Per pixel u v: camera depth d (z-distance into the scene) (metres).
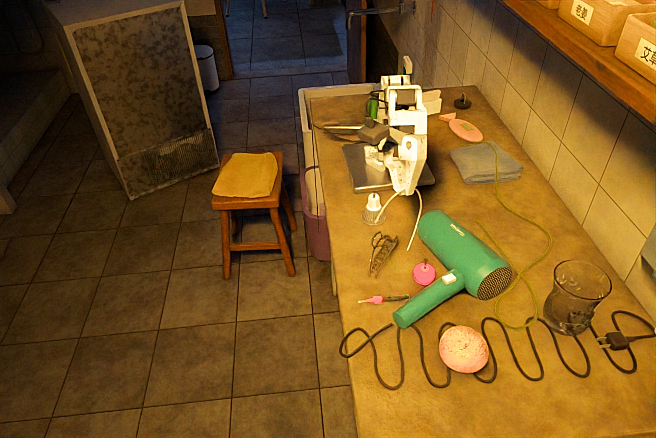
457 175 1.098
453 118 1.271
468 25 1.458
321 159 1.169
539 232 0.944
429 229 0.881
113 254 2.104
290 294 1.894
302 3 4.691
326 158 1.171
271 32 4.115
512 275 0.862
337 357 1.670
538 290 0.834
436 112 1.315
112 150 2.182
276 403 1.549
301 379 1.611
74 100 3.269
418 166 0.781
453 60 1.620
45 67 3.216
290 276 1.963
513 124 1.218
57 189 2.490
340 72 3.448
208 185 2.466
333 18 4.328
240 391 1.586
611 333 0.742
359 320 0.800
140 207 2.349
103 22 1.891
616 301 0.810
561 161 1.011
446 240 0.844
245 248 1.883
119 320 1.829
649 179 0.761
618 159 0.830
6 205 2.313
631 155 0.797
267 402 1.552
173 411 1.541
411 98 0.765
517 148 1.173
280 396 1.567
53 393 1.606
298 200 2.344
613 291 0.826
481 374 0.717
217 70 3.374
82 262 2.075
